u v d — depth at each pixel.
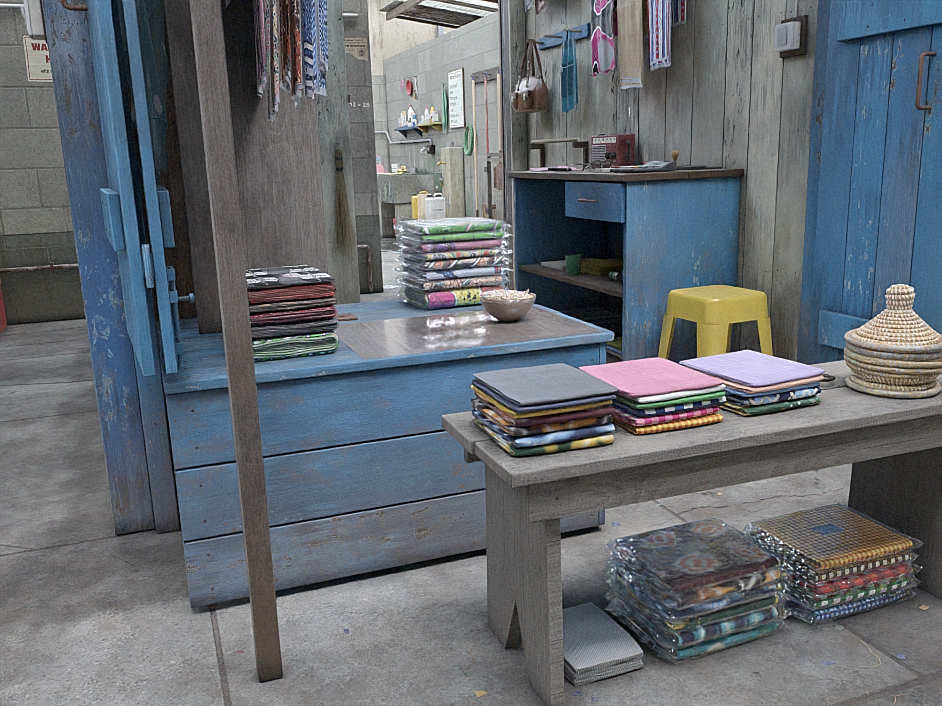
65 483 2.606
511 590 1.586
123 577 1.998
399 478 1.922
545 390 1.426
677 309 3.026
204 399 1.729
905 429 1.606
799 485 2.414
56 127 5.134
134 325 1.699
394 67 10.862
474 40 8.278
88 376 3.920
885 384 1.661
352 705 1.505
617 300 4.166
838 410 1.583
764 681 1.536
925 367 1.614
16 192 5.129
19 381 3.868
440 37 9.159
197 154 2.062
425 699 1.515
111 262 2.084
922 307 2.415
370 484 1.899
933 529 1.791
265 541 1.522
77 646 1.717
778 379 1.560
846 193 2.637
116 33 1.951
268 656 1.569
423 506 1.958
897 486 1.870
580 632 1.633
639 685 1.536
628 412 1.495
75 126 1.995
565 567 1.980
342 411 1.841
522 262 4.068
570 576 1.937
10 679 1.613
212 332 2.161
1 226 5.137
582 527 2.130
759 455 1.498
